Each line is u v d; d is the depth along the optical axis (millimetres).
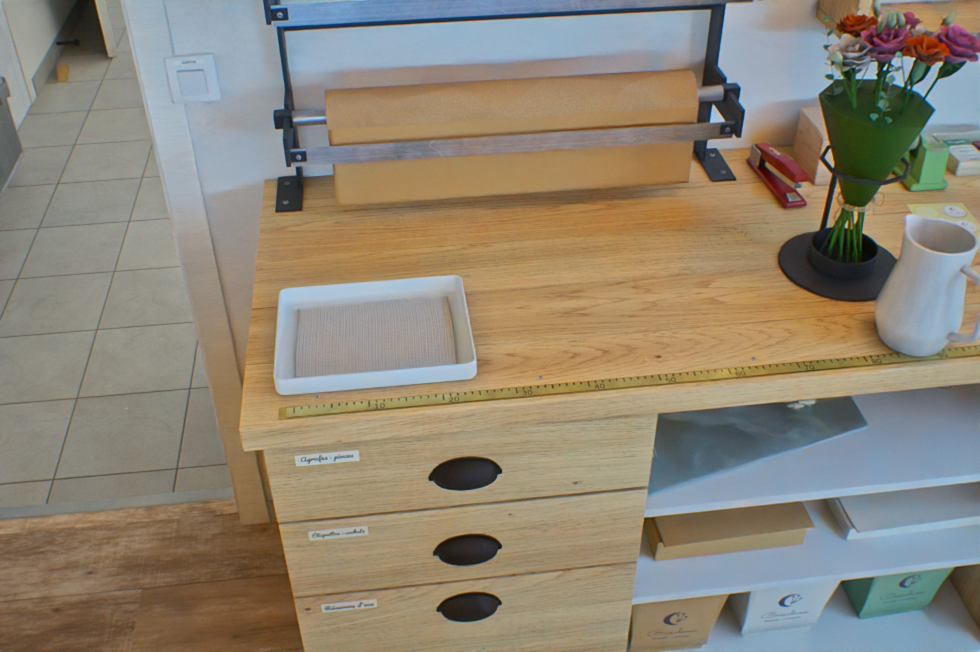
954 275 1309
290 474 1358
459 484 1375
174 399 2669
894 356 1390
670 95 1623
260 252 1607
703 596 1781
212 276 1899
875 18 1352
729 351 1403
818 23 1748
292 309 1479
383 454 1358
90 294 3049
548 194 1746
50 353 2824
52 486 2421
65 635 2084
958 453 1632
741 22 1729
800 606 1878
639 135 1630
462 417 1320
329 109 1570
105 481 2433
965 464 1612
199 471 2460
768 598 1840
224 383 2060
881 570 1720
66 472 2457
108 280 3107
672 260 1583
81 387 2709
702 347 1411
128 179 3608
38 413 2627
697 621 1842
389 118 1580
